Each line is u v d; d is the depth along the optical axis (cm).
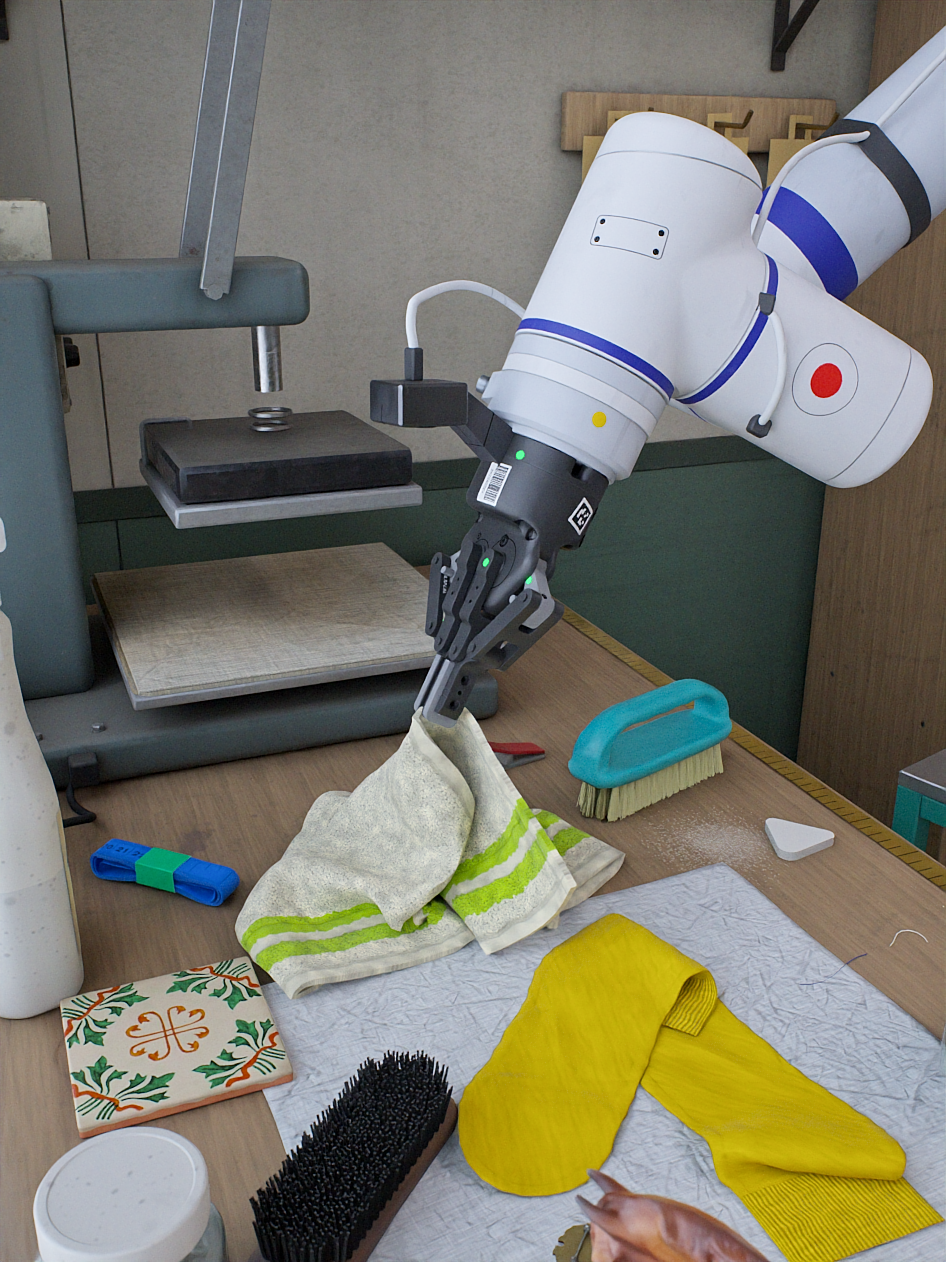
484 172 133.9
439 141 131.0
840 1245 51.9
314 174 127.2
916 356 75.5
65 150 117.8
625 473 71.1
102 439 128.1
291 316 95.7
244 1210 54.0
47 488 92.0
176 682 91.1
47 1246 42.2
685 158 67.0
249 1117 59.3
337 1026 65.7
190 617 104.6
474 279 137.5
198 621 103.7
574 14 131.9
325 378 134.9
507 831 72.7
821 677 170.4
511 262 138.5
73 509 94.0
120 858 78.3
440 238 134.5
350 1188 51.5
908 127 83.4
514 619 67.7
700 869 80.6
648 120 68.0
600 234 68.0
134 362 126.7
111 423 127.9
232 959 69.9
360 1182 50.6
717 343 69.8
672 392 71.4
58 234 120.0
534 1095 60.1
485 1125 58.1
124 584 113.1
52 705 96.2
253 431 103.6
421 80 128.2
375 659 95.9
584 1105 59.4
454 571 76.2
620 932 71.7
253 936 70.5
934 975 70.0
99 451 128.3
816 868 80.9
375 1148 52.4
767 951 72.1
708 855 82.4
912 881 79.4
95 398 126.4
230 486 93.2
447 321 138.0
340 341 134.1
